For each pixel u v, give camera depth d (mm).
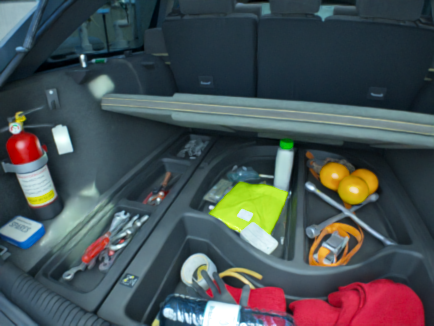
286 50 984
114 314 483
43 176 656
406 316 501
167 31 1055
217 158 1091
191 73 1173
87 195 792
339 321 503
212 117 671
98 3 854
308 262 662
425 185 810
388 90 974
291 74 1048
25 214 703
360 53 910
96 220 755
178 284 723
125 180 922
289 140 881
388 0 761
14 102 631
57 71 757
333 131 596
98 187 817
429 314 494
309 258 666
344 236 746
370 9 801
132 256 623
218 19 975
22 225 630
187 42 1069
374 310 495
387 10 785
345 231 745
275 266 598
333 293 582
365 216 842
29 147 606
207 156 1108
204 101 675
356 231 750
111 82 854
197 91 1235
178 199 831
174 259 705
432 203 746
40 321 409
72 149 779
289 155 878
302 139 1164
